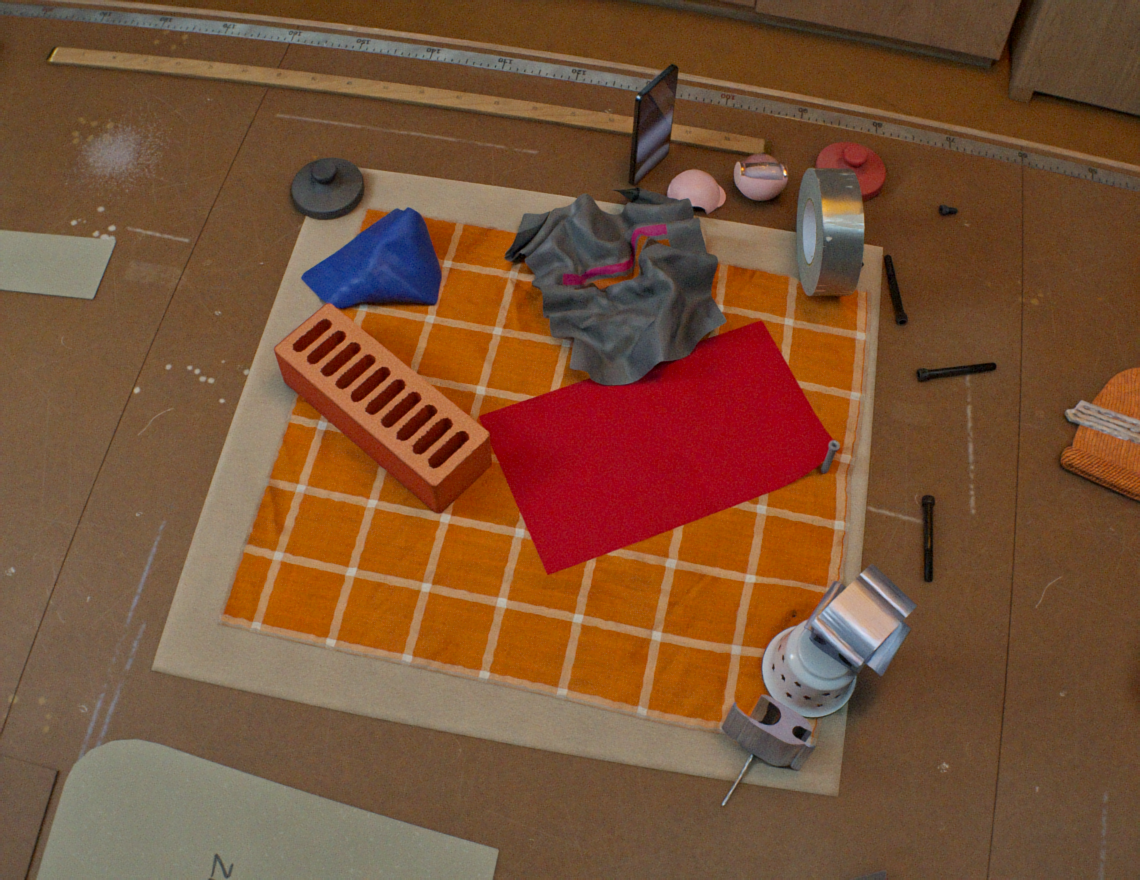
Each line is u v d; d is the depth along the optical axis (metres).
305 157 1.597
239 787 1.206
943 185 1.599
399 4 3.009
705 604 1.313
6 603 1.293
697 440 1.406
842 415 1.426
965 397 1.444
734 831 1.201
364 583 1.316
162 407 1.414
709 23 2.996
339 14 2.990
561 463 1.388
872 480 1.389
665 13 3.009
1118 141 2.859
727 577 1.328
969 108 2.888
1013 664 1.287
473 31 2.964
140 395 1.422
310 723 1.243
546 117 1.625
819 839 1.197
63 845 1.168
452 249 1.526
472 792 1.214
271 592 1.308
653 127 1.518
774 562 1.338
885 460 1.402
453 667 1.274
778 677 1.247
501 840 1.192
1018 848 1.192
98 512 1.349
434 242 1.530
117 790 1.198
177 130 1.619
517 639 1.290
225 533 1.340
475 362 1.449
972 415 1.433
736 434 1.411
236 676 1.263
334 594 1.309
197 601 1.301
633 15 3.002
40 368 1.437
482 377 1.440
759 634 1.295
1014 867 1.182
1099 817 1.206
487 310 1.484
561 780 1.223
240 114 1.633
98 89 1.657
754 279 1.514
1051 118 2.885
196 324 1.470
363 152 1.602
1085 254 1.553
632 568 1.331
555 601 1.312
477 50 1.695
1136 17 2.591
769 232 1.550
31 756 1.213
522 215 1.554
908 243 1.550
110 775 1.205
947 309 1.504
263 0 3.016
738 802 1.215
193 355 1.449
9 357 1.443
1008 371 1.463
